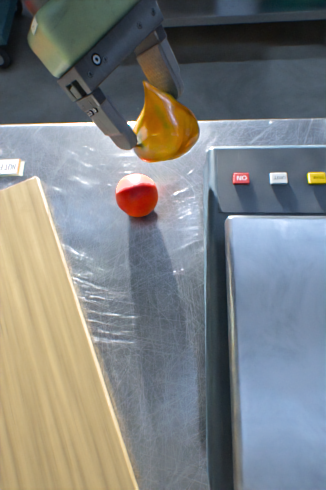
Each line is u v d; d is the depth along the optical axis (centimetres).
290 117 127.3
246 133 35.0
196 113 131.8
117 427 26.1
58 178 35.2
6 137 37.7
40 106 140.2
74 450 25.5
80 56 17.4
